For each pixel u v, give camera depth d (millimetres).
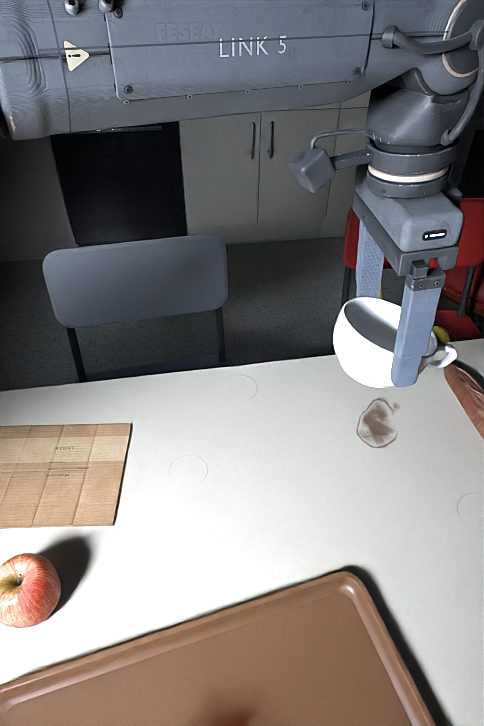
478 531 641
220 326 1279
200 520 650
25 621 521
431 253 370
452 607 567
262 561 608
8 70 211
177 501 672
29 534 632
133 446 744
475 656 529
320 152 352
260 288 2449
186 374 869
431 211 356
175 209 2529
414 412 804
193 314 2273
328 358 906
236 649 528
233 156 2413
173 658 521
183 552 616
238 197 2558
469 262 1409
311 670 513
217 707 488
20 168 2277
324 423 783
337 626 547
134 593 576
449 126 337
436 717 486
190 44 236
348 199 2677
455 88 319
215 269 1183
